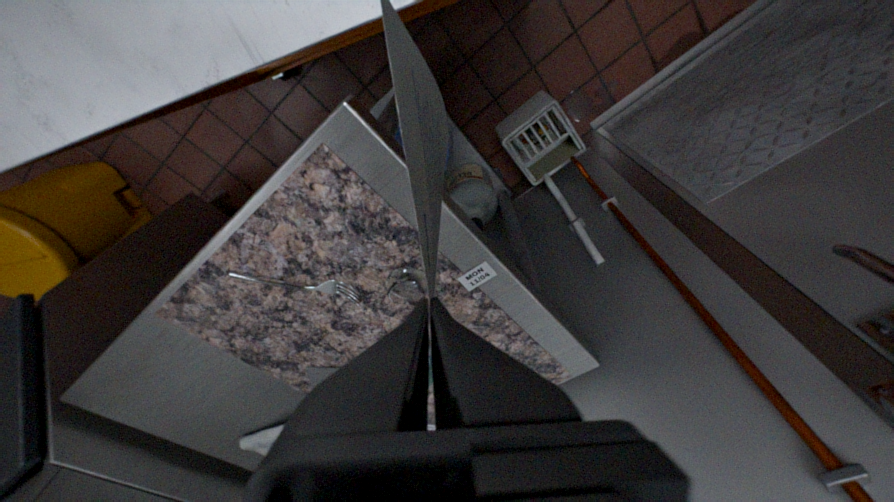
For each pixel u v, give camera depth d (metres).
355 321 0.540
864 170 0.569
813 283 0.515
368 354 0.080
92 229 1.172
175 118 1.204
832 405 0.422
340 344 0.570
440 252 0.468
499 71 1.138
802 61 0.807
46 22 0.296
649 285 0.694
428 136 0.175
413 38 1.081
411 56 0.164
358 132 0.376
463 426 0.056
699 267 0.649
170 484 0.748
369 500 0.050
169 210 1.093
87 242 1.155
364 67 1.124
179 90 0.328
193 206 1.168
